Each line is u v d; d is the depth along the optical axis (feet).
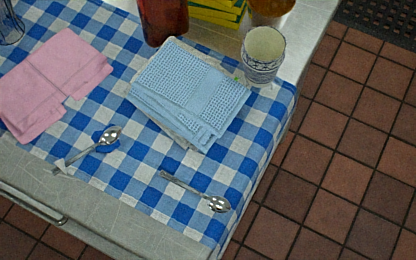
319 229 5.716
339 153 6.105
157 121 2.961
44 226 5.731
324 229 5.716
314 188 5.918
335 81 6.511
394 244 5.651
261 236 5.684
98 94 3.064
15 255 5.599
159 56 2.973
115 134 2.934
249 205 5.833
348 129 6.230
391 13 6.919
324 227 5.726
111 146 2.914
